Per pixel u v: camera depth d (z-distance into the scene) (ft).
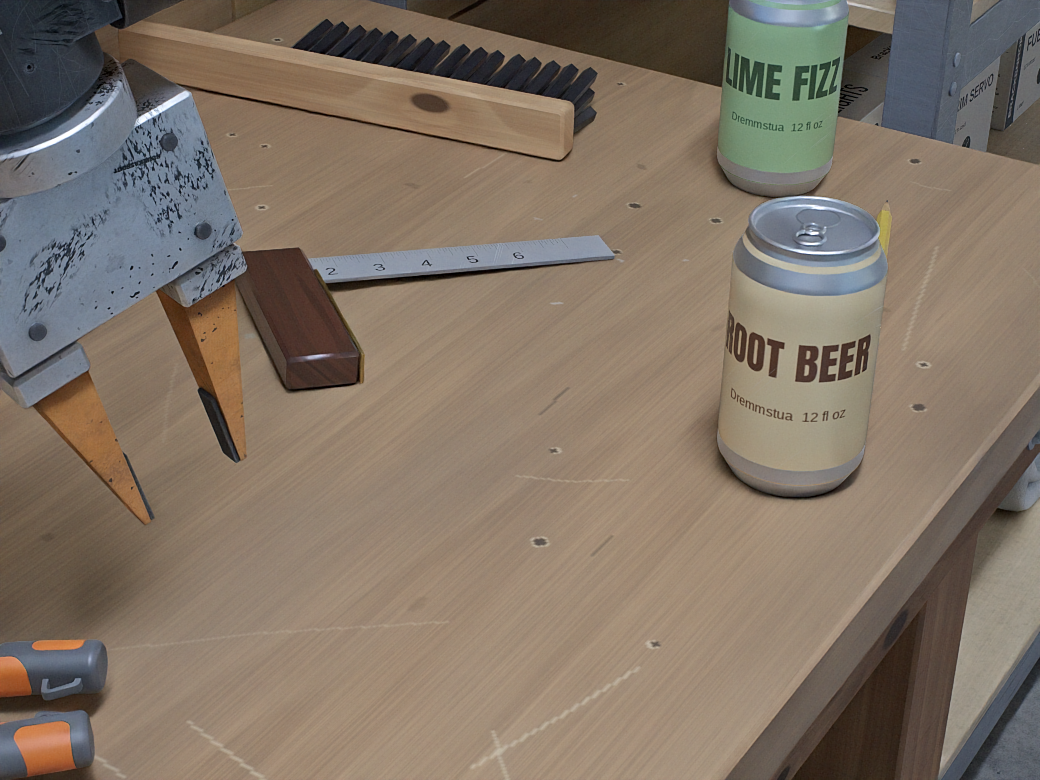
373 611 2.843
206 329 2.524
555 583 2.910
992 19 4.702
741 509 3.080
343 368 3.326
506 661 2.759
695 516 3.061
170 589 2.873
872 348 3.013
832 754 4.399
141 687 2.692
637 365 3.433
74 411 2.453
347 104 4.222
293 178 4.005
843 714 4.338
